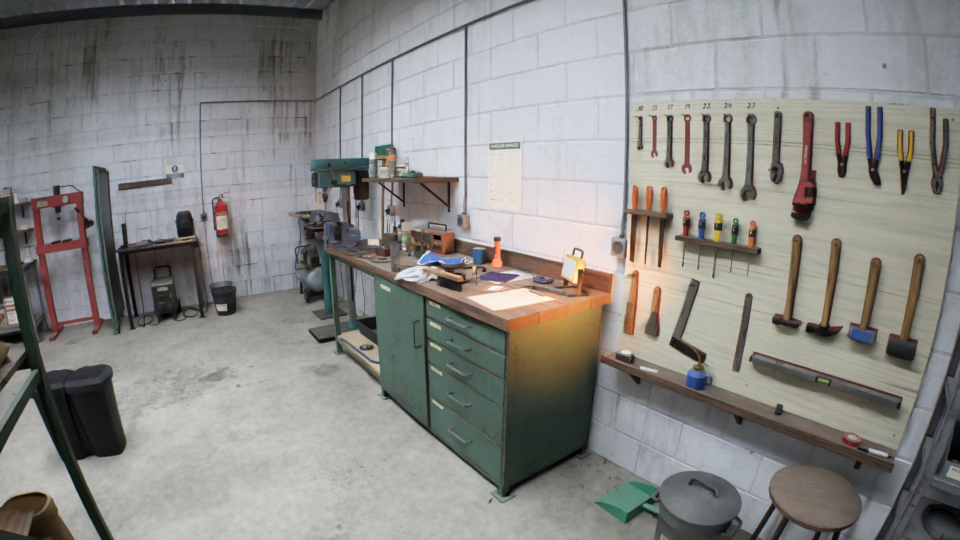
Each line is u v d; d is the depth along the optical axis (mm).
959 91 739
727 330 1550
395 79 3423
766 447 1465
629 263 1898
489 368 1842
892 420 1024
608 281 2008
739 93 1382
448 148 2954
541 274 2363
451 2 2677
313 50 5004
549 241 2328
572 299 1918
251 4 4204
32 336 928
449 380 2124
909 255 959
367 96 3896
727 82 1410
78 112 3453
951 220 827
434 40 2902
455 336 2020
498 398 1821
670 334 1770
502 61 2387
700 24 1433
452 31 2697
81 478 1060
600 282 2047
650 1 1580
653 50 1635
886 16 866
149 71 3860
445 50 2813
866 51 961
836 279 1178
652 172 1729
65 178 3522
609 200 1975
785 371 1319
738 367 1521
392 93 3473
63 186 3311
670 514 1317
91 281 3693
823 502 926
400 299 2391
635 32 1679
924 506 866
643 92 1721
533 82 2227
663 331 1797
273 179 5104
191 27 4015
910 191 928
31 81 2988
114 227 4007
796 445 1357
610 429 2145
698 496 1321
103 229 3431
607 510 1791
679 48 1535
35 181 3290
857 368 1134
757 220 1395
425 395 2326
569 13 1939
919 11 768
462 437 2109
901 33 845
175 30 3909
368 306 4486
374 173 3371
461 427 2102
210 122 4466
